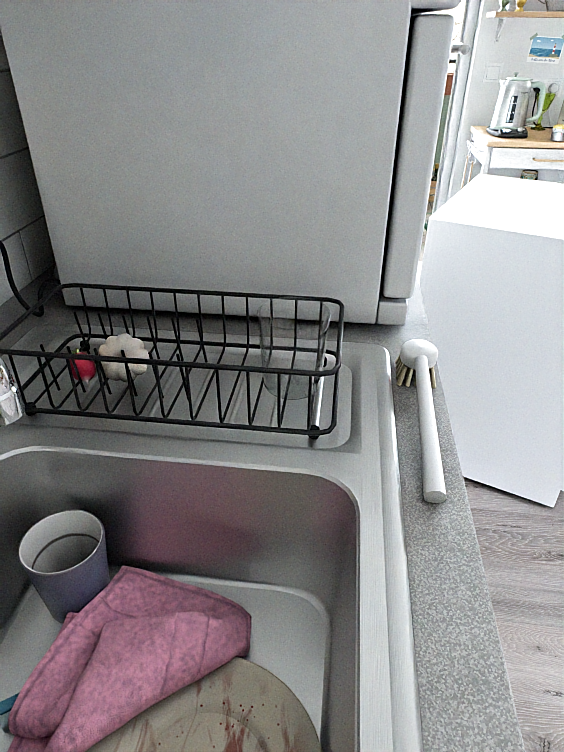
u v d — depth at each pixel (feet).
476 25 8.402
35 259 2.732
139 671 1.509
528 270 4.492
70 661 1.642
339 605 1.670
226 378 2.143
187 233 2.295
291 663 1.703
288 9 1.820
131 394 1.777
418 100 1.925
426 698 1.115
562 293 4.446
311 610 1.857
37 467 1.793
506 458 5.460
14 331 2.433
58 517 1.815
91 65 1.987
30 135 2.152
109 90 2.026
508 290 4.652
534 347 4.776
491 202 5.121
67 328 2.438
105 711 1.436
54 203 2.294
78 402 1.825
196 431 1.863
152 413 1.935
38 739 1.488
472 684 1.139
